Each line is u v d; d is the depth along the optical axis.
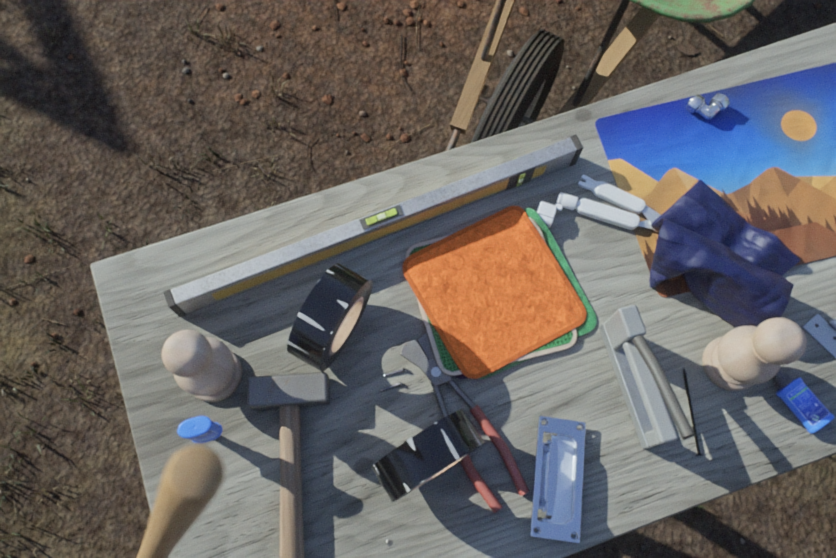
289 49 2.049
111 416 1.743
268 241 1.069
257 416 0.994
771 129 1.135
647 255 1.071
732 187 1.105
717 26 2.095
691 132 1.132
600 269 1.065
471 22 2.088
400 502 0.964
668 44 2.074
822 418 0.986
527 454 0.985
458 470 0.977
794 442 0.997
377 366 1.017
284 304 1.041
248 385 0.966
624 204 1.080
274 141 1.966
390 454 0.865
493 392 1.009
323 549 0.946
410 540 0.951
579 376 1.018
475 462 0.981
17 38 2.041
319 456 0.980
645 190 1.102
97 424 1.737
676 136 1.129
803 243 1.080
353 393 1.005
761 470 0.986
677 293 1.054
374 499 0.965
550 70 1.655
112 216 1.893
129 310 1.035
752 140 1.129
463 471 0.977
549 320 1.032
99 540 1.661
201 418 0.883
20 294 1.827
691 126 1.135
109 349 1.791
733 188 1.105
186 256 1.060
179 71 2.023
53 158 1.937
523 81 1.585
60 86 2.001
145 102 1.992
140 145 1.953
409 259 1.056
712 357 1.012
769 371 0.942
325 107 1.998
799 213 1.094
